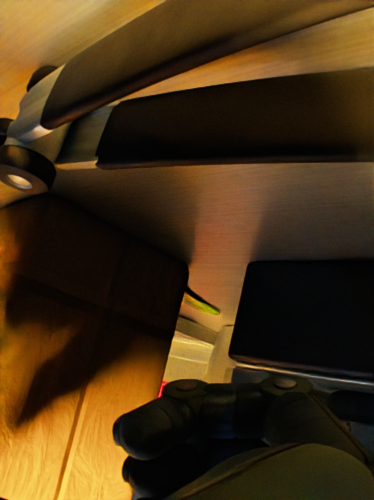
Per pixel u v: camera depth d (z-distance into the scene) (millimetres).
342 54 78
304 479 50
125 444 86
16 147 95
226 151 80
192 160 84
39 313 183
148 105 95
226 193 151
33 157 96
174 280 240
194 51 56
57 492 183
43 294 185
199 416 96
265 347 190
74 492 189
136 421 87
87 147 104
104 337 208
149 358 226
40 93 94
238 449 100
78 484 191
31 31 92
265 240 184
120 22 85
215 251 215
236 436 97
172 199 168
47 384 185
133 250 221
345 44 76
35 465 177
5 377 170
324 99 73
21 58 103
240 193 148
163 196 167
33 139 93
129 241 220
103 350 207
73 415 193
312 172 124
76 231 198
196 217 179
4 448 167
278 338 188
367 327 164
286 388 95
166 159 87
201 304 335
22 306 178
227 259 222
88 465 196
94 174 163
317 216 150
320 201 139
